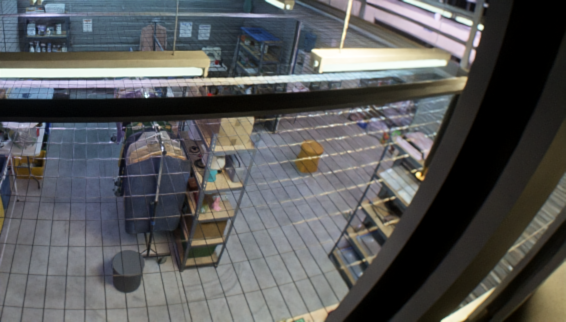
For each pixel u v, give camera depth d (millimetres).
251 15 3326
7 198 3680
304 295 2548
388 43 2453
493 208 102
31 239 3478
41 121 541
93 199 4117
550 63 108
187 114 538
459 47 3027
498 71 132
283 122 5659
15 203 4007
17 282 2929
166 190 2840
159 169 2685
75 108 535
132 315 2605
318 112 5899
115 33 6552
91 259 3242
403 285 211
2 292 2801
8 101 541
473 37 1777
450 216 180
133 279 2753
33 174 4405
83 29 6502
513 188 92
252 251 3194
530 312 399
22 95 5205
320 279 2678
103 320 2562
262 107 541
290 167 4485
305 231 3335
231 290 2767
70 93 6875
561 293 336
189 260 3062
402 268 207
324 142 4975
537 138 83
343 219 3387
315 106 544
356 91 552
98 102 543
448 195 171
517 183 90
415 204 163
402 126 4817
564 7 97
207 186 2653
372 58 1475
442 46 3332
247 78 1883
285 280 2766
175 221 2987
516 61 130
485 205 107
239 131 2463
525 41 125
